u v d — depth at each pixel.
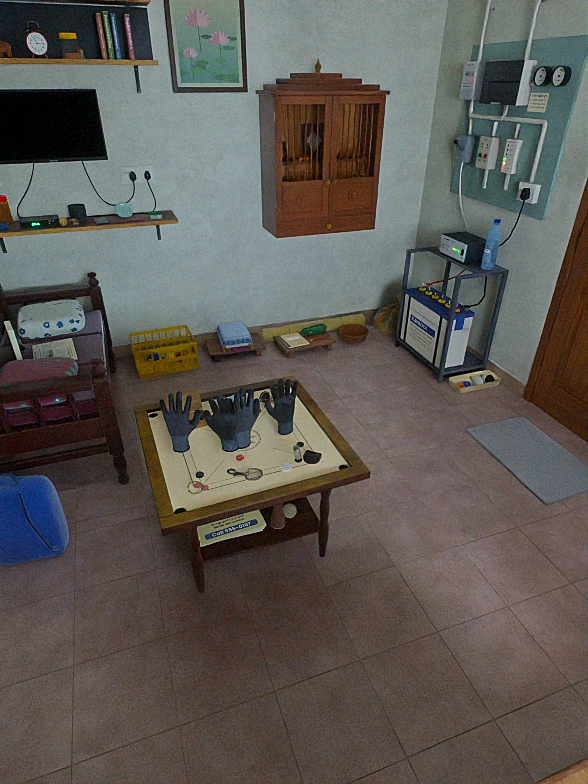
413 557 2.077
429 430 2.831
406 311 3.510
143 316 3.479
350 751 1.476
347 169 3.431
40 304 2.912
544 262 2.773
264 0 2.799
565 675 1.666
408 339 3.551
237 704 1.587
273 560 2.063
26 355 2.591
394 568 2.030
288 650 1.738
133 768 1.439
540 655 1.724
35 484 1.902
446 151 3.382
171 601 1.900
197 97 2.926
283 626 1.814
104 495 2.385
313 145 3.236
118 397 3.122
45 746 1.487
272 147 2.954
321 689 1.627
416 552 2.099
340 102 2.903
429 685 1.638
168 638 1.775
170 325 3.578
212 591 1.938
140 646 1.750
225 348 3.444
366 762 1.453
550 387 2.896
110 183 2.999
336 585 1.962
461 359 3.287
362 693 1.616
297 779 1.417
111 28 2.549
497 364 3.278
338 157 3.228
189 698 1.602
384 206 3.671
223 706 1.582
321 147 3.257
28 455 2.639
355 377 3.336
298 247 3.607
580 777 0.787
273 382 2.300
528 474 2.503
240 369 3.426
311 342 3.601
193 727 1.531
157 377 3.333
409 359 3.555
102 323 3.052
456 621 1.832
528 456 2.627
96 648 1.743
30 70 2.612
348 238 3.703
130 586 1.957
